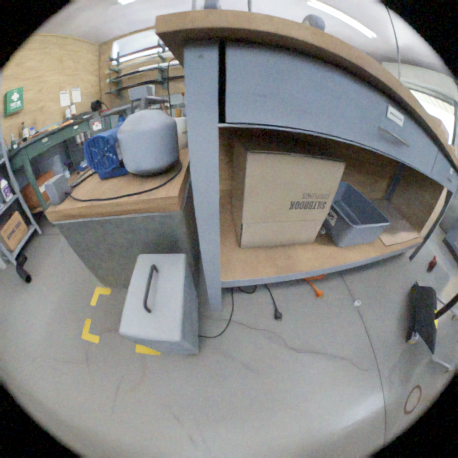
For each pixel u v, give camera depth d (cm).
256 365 47.1
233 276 54.5
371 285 68.3
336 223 62.7
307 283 74.5
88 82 146.0
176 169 54.5
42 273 66.6
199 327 59.4
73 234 44.9
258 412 31.7
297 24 7.8
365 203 71.0
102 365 39.4
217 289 51.5
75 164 180.0
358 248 62.6
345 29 71.3
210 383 41.6
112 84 187.4
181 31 9.2
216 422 28.8
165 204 41.6
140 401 31.7
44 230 100.8
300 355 48.3
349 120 19.8
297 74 15.6
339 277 75.4
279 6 71.0
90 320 53.9
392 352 35.5
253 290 73.0
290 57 13.8
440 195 46.4
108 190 44.6
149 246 51.5
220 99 41.6
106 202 39.0
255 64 15.0
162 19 7.1
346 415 20.8
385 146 22.2
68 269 73.8
